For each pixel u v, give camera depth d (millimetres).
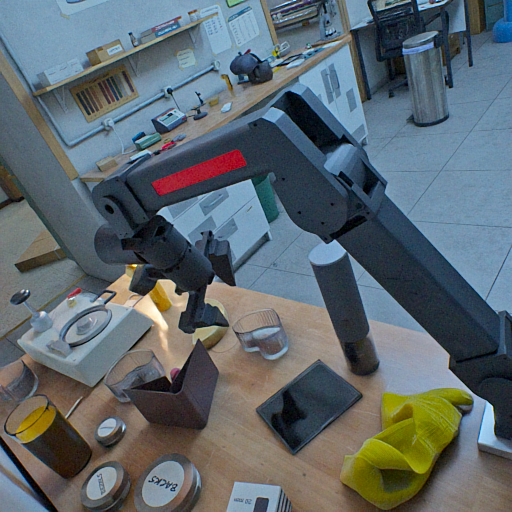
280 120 335
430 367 607
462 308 393
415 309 411
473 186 2532
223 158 392
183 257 553
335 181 347
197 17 2783
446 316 399
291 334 762
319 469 542
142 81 2686
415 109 3466
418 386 589
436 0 3793
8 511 445
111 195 482
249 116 390
